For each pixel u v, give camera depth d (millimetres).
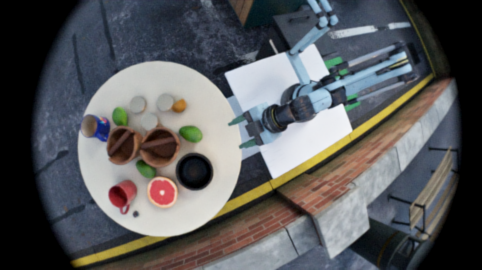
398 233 1402
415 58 2435
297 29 1126
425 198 1787
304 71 669
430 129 1498
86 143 570
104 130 550
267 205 1626
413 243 1293
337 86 392
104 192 583
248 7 1284
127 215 601
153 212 624
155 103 634
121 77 604
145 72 625
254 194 1705
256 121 442
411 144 1388
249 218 1526
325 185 1366
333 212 997
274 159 732
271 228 1240
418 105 1923
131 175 611
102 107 588
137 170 616
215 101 678
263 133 459
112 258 1400
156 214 626
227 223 1591
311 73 773
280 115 415
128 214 602
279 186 1760
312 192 1365
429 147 2434
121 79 604
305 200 1301
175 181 645
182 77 654
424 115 1487
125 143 596
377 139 1762
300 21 1134
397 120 1912
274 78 738
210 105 674
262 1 1210
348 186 1225
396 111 2180
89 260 1316
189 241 1487
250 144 512
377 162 1294
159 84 637
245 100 713
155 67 633
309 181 1577
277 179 1750
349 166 1566
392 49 354
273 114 431
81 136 565
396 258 1184
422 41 2496
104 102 589
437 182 1879
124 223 596
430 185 1818
